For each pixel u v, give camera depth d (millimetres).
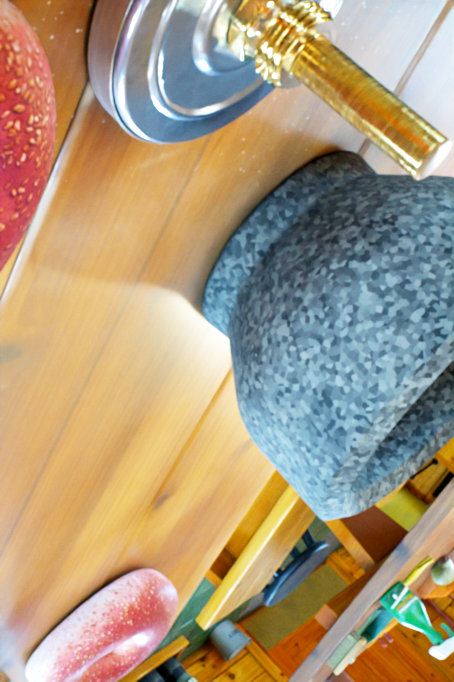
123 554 567
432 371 342
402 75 405
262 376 371
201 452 539
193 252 379
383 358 344
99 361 386
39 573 494
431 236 354
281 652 6396
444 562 3533
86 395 398
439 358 341
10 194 236
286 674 6298
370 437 350
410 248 352
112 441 446
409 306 345
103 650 567
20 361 346
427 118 446
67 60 261
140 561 596
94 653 563
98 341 375
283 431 372
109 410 422
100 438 435
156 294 381
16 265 308
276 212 384
